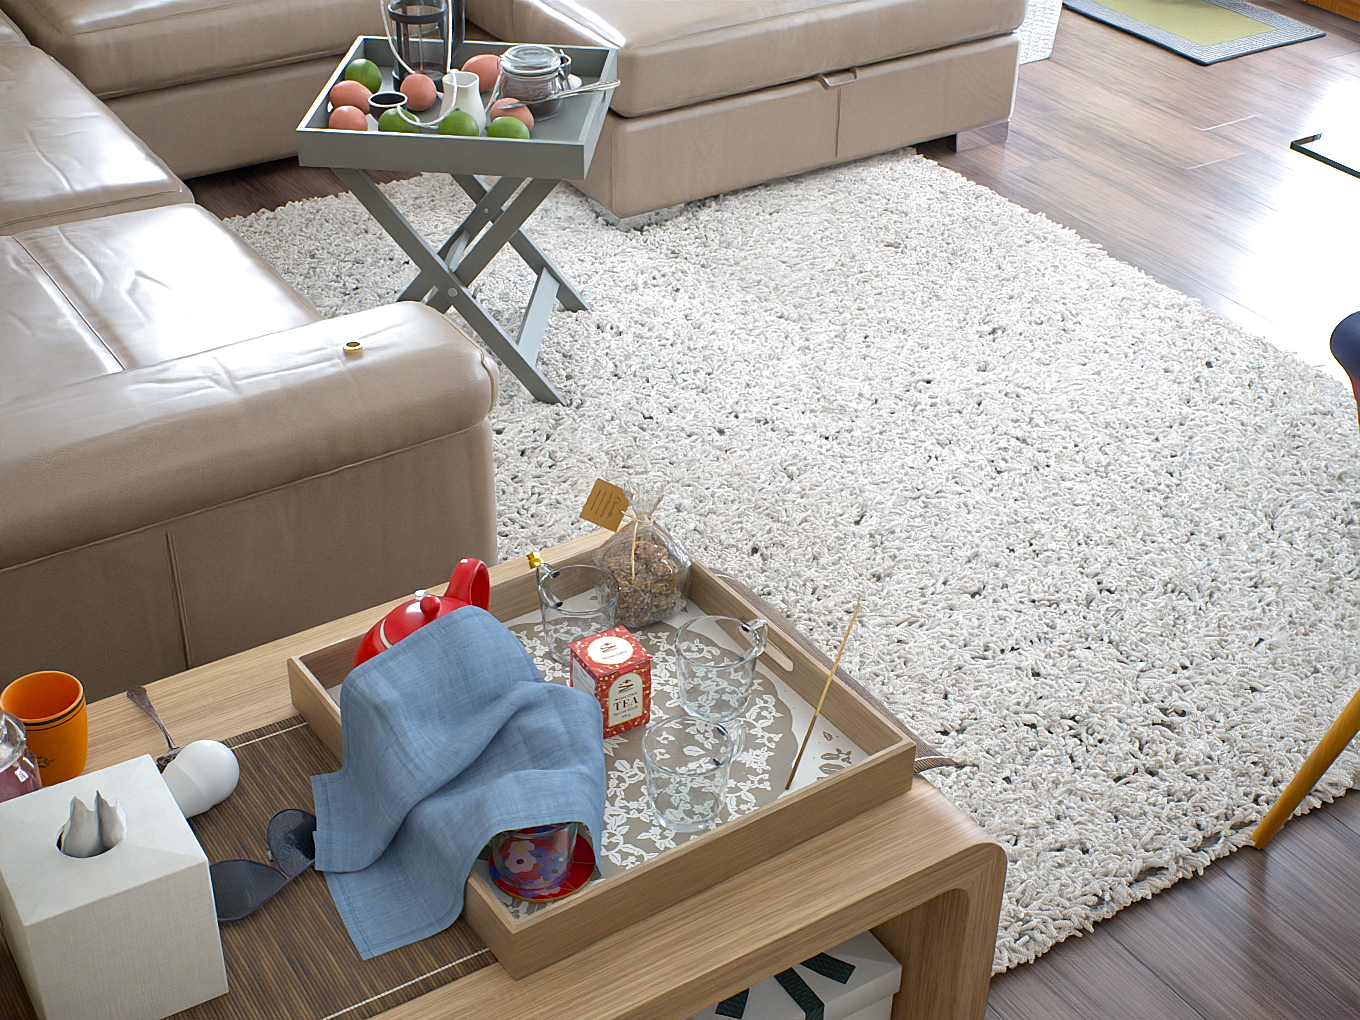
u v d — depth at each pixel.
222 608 2.162
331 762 1.803
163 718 1.856
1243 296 3.644
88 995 1.486
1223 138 4.298
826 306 3.523
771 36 3.727
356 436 2.130
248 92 3.868
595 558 2.006
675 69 3.642
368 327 2.226
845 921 1.670
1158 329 3.467
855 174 4.042
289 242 3.716
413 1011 1.553
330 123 3.025
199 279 2.690
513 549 2.854
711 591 1.967
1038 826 2.369
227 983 1.572
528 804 1.620
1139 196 4.025
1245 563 2.850
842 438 3.141
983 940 1.815
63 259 2.718
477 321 3.160
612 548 2.014
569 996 1.569
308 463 2.111
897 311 3.511
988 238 3.790
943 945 1.829
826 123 3.940
